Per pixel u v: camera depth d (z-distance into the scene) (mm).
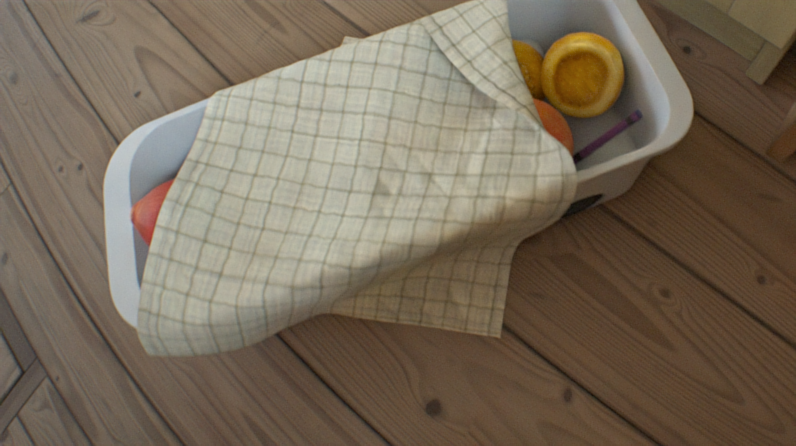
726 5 465
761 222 487
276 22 571
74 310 431
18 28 573
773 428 411
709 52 563
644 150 389
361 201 383
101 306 435
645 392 425
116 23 573
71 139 507
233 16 575
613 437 410
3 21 579
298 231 368
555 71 449
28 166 491
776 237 481
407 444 403
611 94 449
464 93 430
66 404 394
